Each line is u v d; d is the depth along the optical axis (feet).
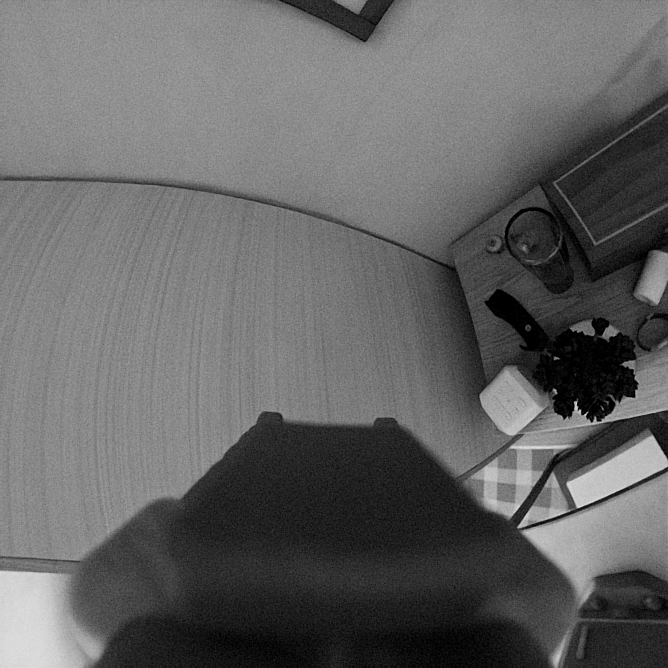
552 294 1.064
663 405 0.445
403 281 1.673
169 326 0.828
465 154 1.008
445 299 1.919
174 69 0.445
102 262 0.714
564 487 1.974
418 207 1.460
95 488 0.485
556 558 0.794
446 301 1.917
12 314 0.422
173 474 0.670
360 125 0.884
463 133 0.877
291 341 1.091
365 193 1.337
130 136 0.642
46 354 0.502
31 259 0.498
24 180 0.487
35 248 0.512
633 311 0.619
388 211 1.499
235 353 0.943
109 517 0.473
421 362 1.500
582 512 0.782
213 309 0.946
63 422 0.488
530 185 1.131
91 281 0.673
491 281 1.459
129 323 0.739
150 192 0.905
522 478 2.912
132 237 0.814
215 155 0.929
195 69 0.479
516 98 0.599
